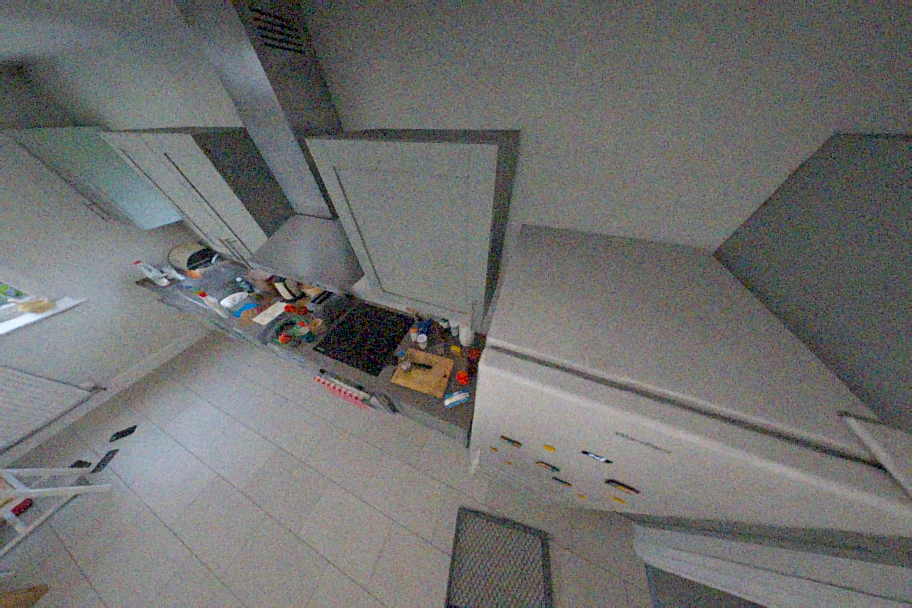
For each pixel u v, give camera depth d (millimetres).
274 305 1770
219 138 823
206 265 2220
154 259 2134
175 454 1717
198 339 2567
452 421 1097
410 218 657
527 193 783
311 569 1276
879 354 346
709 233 668
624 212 713
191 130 910
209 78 944
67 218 1689
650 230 720
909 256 340
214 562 1302
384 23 616
